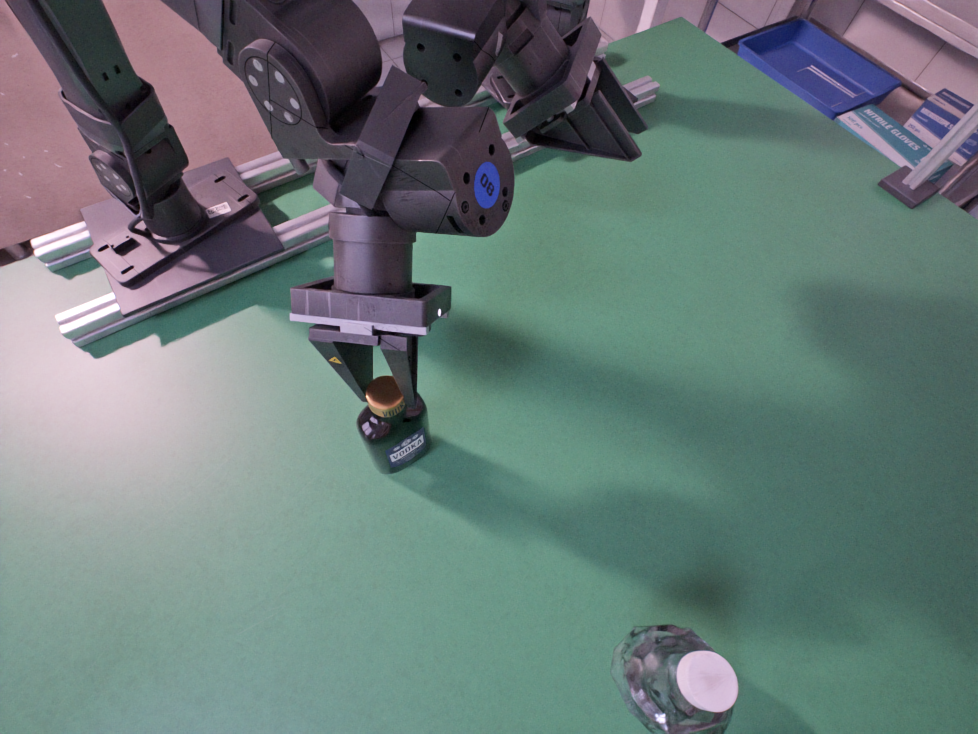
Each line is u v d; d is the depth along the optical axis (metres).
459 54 0.366
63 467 0.520
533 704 0.439
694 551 0.505
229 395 0.565
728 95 0.867
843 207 0.748
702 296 0.658
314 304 0.360
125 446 0.533
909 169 0.776
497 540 0.502
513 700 0.439
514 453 0.546
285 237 0.638
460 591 0.479
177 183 0.586
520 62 0.431
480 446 0.548
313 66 0.266
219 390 0.568
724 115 0.840
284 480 0.522
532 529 0.509
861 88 1.376
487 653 0.455
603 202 0.733
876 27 1.452
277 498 0.513
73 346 0.587
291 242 0.643
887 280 0.684
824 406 0.588
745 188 0.759
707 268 0.681
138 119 0.464
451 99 0.402
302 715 0.428
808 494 0.538
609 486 0.533
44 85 1.299
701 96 0.863
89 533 0.490
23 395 0.555
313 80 0.273
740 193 0.753
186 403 0.559
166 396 0.562
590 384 0.590
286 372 0.582
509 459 0.543
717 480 0.541
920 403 0.595
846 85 1.383
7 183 1.420
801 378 0.605
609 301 0.648
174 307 0.618
